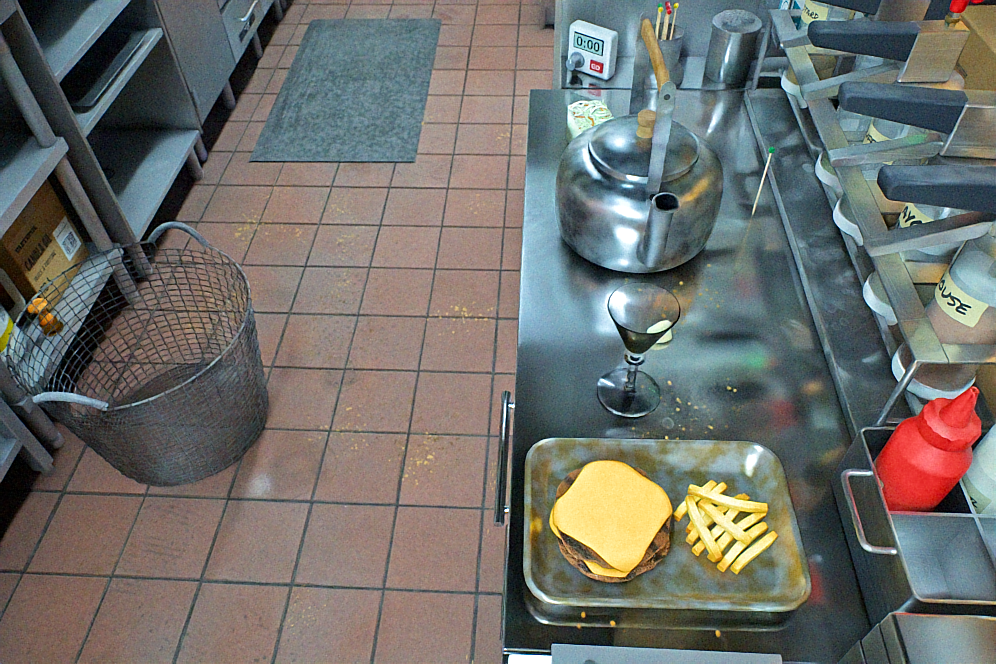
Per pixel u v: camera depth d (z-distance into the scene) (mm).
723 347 823
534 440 746
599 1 1200
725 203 991
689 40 1240
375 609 1559
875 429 645
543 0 3178
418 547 1650
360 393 1944
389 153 2657
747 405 769
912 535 625
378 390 1949
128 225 2072
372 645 1510
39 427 1773
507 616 628
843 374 790
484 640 1511
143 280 2252
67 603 1583
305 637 1524
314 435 1858
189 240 2378
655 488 672
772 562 653
